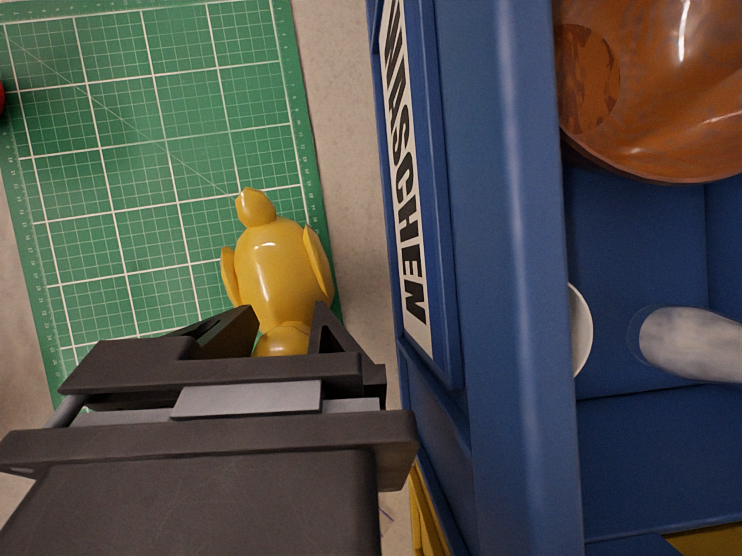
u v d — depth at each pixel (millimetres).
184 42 201
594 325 220
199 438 62
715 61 170
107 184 201
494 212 56
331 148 214
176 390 81
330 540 51
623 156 179
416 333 142
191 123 203
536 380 52
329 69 211
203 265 207
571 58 194
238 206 151
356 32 212
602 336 221
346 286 218
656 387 226
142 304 205
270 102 206
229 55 203
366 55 213
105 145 200
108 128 199
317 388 72
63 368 203
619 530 123
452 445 120
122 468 61
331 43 211
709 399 211
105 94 198
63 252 200
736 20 163
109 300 204
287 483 58
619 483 146
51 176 198
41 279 200
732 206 210
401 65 121
